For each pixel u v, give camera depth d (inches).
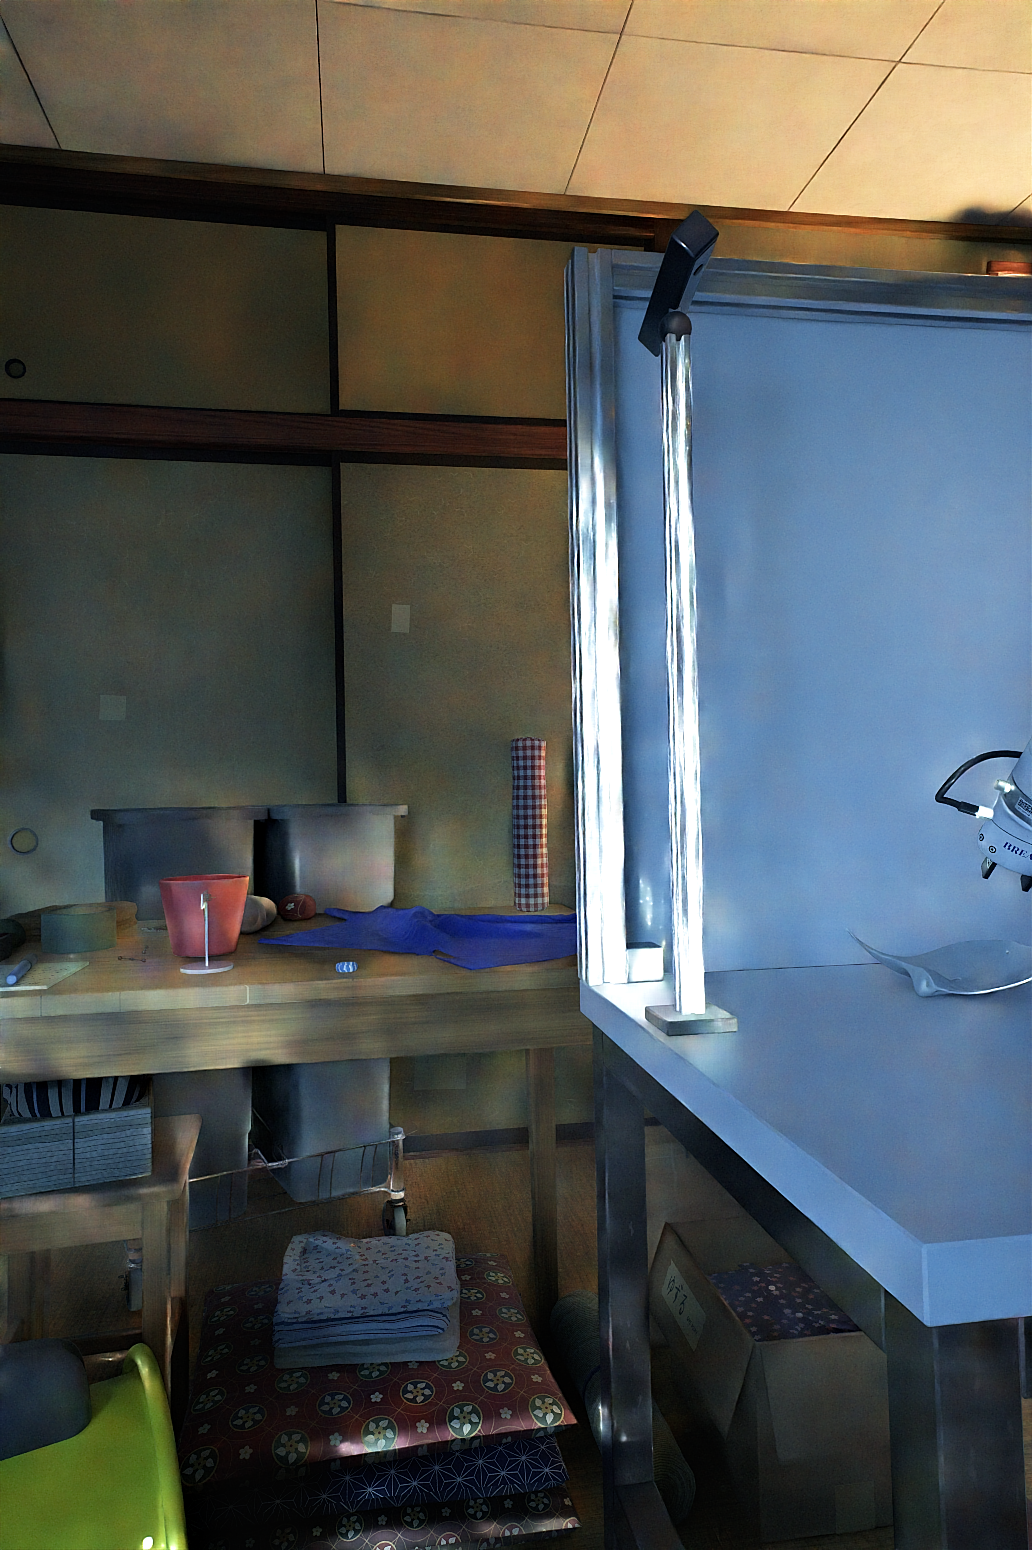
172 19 77.03
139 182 93.37
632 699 41.05
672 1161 63.04
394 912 57.92
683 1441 53.74
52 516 93.66
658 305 32.89
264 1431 45.05
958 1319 16.85
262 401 97.01
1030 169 97.90
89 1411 32.04
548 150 92.87
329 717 97.45
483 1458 46.55
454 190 97.69
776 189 99.72
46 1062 40.96
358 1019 43.04
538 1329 64.41
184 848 69.78
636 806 40.99
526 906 62.31
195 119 88.06
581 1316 59.93
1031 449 44.49
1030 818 31.42
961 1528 17.20
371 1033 43.12
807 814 42.30
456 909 65.14
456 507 98.53
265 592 96.69
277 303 97.44
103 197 94.44
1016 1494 17.39
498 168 95.34
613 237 101.68
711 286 40.33
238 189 94.82
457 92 85.12
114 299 94.97
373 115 87.76
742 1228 60.16
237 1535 45.13
